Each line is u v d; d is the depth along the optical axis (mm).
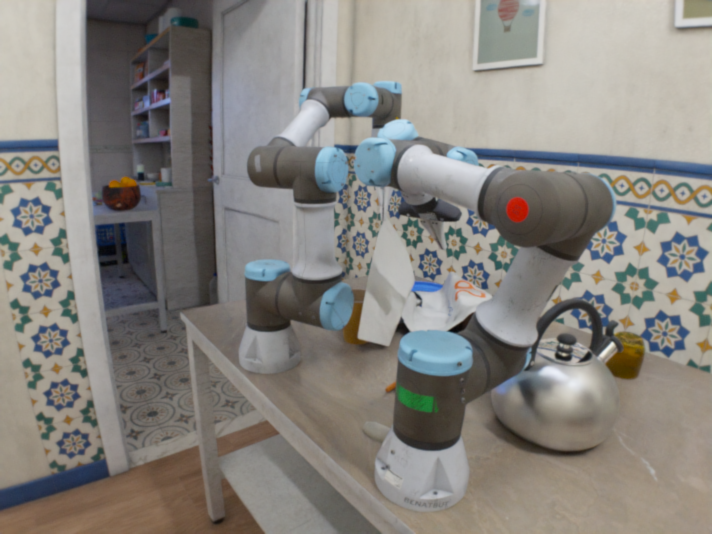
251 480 1193
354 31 1695
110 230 4311
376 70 1631
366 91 763
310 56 1655
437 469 502
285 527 1033
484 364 520
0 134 1031
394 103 847
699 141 850
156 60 3182
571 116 1082
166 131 3033
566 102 1086
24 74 1033
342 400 742
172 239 2980
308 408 714
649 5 872
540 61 1109
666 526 451
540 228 380
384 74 1601
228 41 2113
